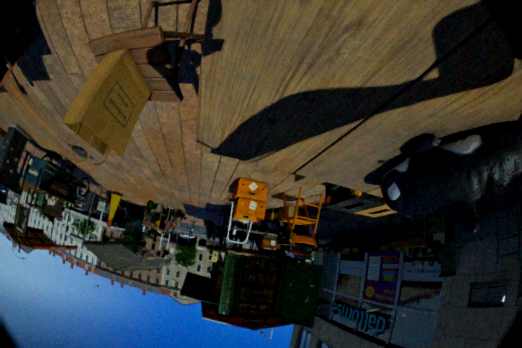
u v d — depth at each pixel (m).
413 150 0.245
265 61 0.182
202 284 5.042
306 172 0.436
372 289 6.219
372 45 0.135
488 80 0.094
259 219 3.110
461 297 2.668
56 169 2.953
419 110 0.189
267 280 3.996
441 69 0.123
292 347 9.292
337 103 0.222
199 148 0.397
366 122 0.243
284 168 0.433
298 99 0.230
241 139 0.343
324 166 0.393
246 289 3.778
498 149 0.129
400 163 0.311
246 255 3.812
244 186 2.798
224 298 3.560
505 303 1.248
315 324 8.318
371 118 0.233
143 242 9.653
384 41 0.126
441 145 0.226
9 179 1.702
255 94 0.233
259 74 0.201
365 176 0.404
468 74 0.107
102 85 0.398
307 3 0.113
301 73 0.190
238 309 3.696
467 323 2.093
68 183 3.519
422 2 0.072
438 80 0.137
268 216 4.539
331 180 0.456
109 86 0.428
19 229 1.962
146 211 6.236
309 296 3.495
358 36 0.131
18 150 1.875
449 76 0.125
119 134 0.530
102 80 0.406
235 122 0.296
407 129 0.230
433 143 0.210
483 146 0.152
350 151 0.321
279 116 0.268
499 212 2.270
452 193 0.205
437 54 0.110
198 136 0.350
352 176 0.416
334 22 0.124
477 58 0.083
